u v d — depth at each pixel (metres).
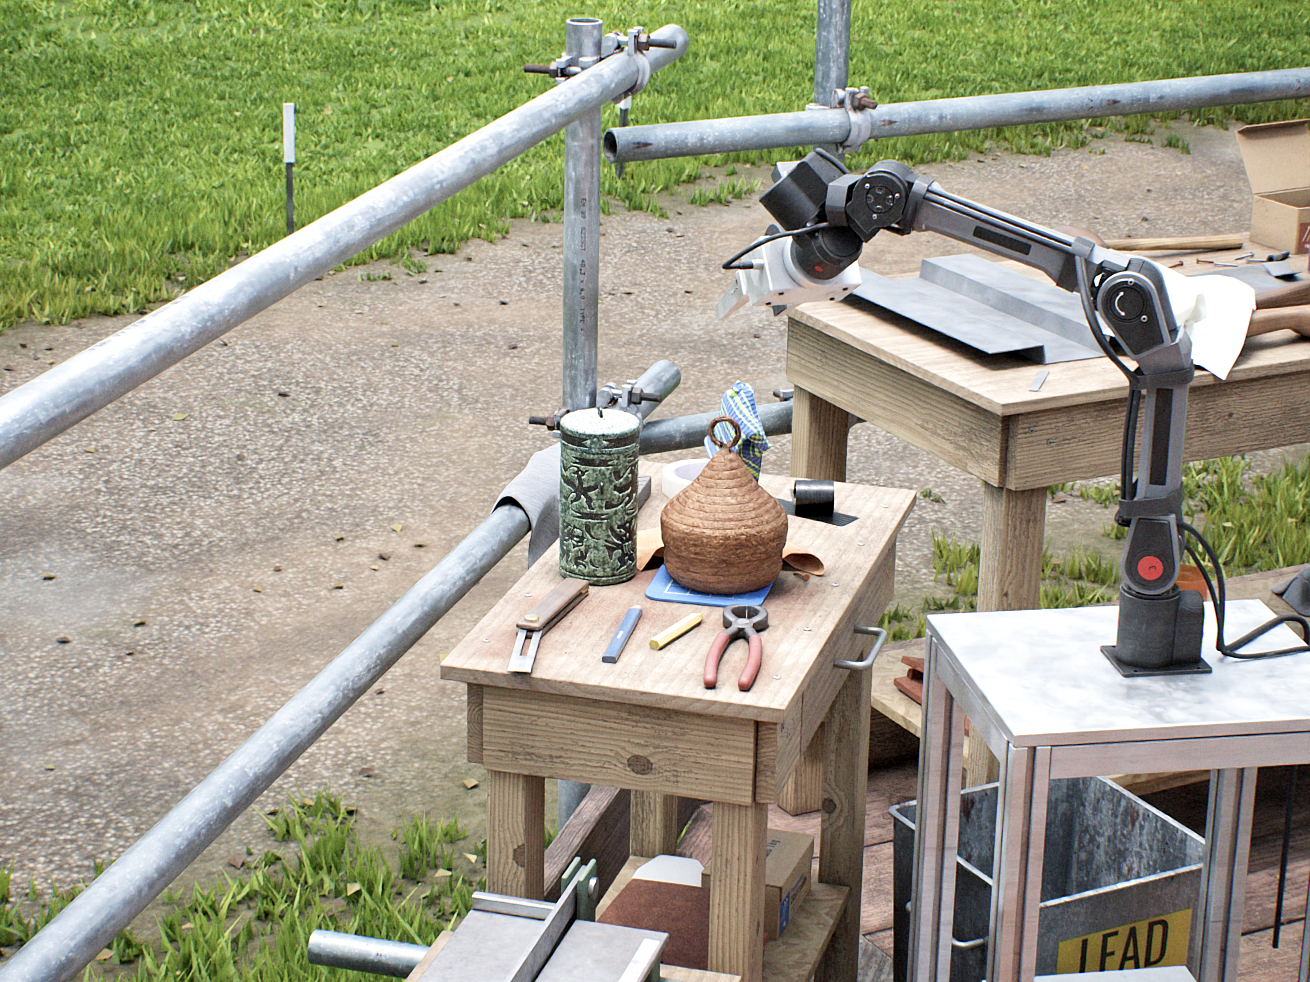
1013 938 2.900
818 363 3.940
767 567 3.116
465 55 24.295
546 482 3.502
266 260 2.590
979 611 3.685
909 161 20.311
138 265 16.875
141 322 2.371
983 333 3.705
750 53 24.655
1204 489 13.481
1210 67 24.301
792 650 2.979
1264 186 4.340
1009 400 3.517
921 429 3.728
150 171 19.543
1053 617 3.129
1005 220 2.863
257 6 26.324
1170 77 23.857
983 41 25.326
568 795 4.034
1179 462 2.916
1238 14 27.274
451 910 9.238
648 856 3.626
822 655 2.998
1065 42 25.391
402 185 2.910
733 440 3.110
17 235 17.758
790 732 2.953
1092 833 3.673
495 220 18.235
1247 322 3.706
